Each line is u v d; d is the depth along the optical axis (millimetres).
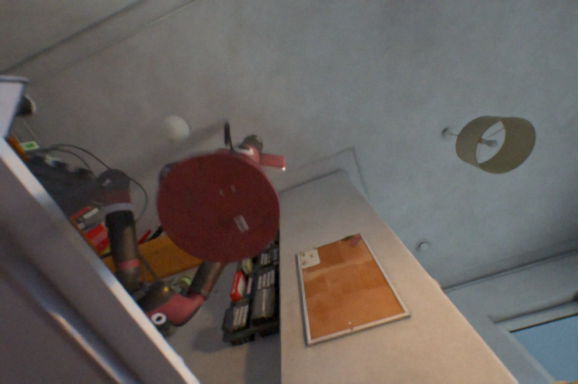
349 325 978
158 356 512
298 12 2047
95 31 2082
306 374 887
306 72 2208
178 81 2224
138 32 2088
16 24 1682
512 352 2299
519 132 1885
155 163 145
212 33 2095
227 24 2073
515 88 2270
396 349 847
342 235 1535
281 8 2036
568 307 2552
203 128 2372
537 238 2843
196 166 393
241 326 1267
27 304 417
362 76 2223
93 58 2153
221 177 400
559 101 2314
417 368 776
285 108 2314
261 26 2080
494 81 2248
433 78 2234
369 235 1436
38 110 2301
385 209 2694
